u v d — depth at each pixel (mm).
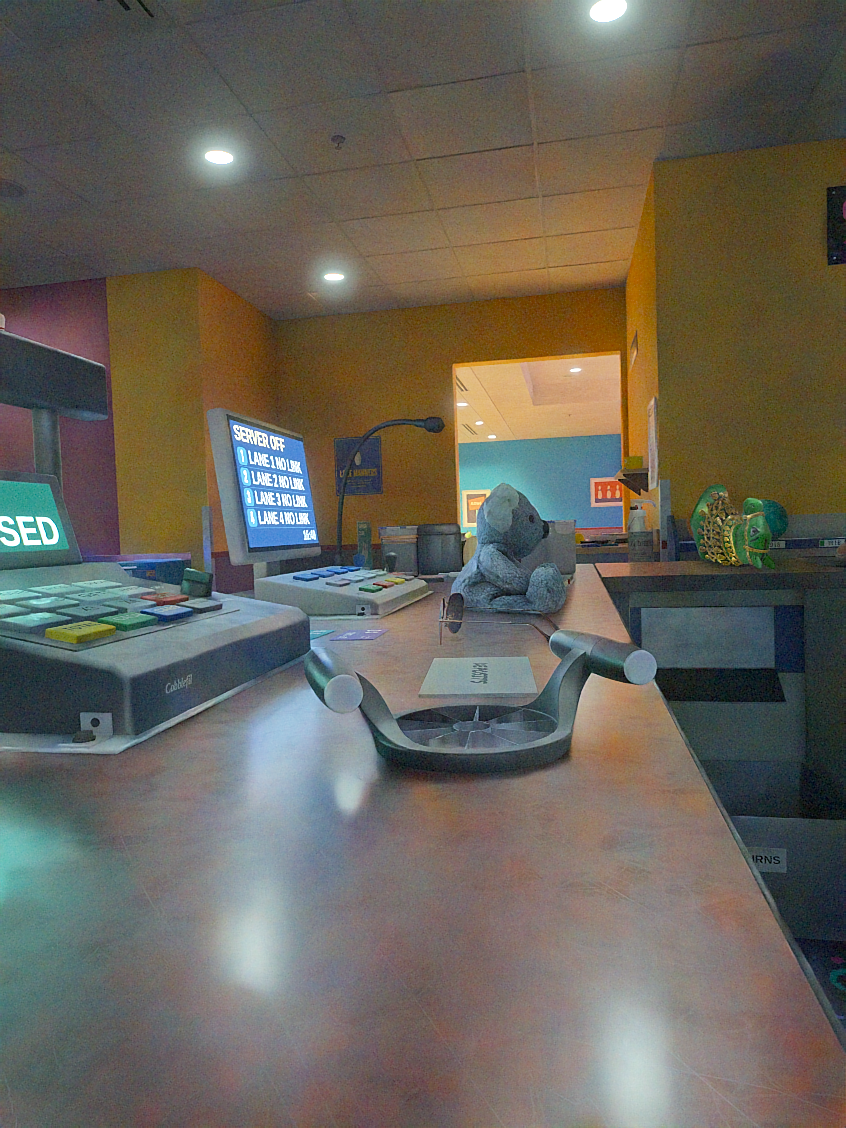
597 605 1187
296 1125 163
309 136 3560
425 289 5887
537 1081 174
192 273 5216
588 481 17243
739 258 3871
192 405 5266
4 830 339
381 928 243
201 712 554
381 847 306
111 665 481
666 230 3934
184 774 410
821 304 3806
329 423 6527
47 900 271
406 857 296
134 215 4356
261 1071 180
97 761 440
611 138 3679
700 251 3906
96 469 5440
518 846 302
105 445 5416
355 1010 202
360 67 3048
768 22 2861
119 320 5344
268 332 6428
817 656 2181
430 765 398
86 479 5460
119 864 299
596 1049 184
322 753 440
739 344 3892
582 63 3075
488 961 223
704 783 367
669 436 3983
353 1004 205
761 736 2339
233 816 346
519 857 292
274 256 5075
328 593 1146
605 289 6016
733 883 265
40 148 3582
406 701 566
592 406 12985
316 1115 166
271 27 2789
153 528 5374
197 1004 207
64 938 244
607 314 6023
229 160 3748
